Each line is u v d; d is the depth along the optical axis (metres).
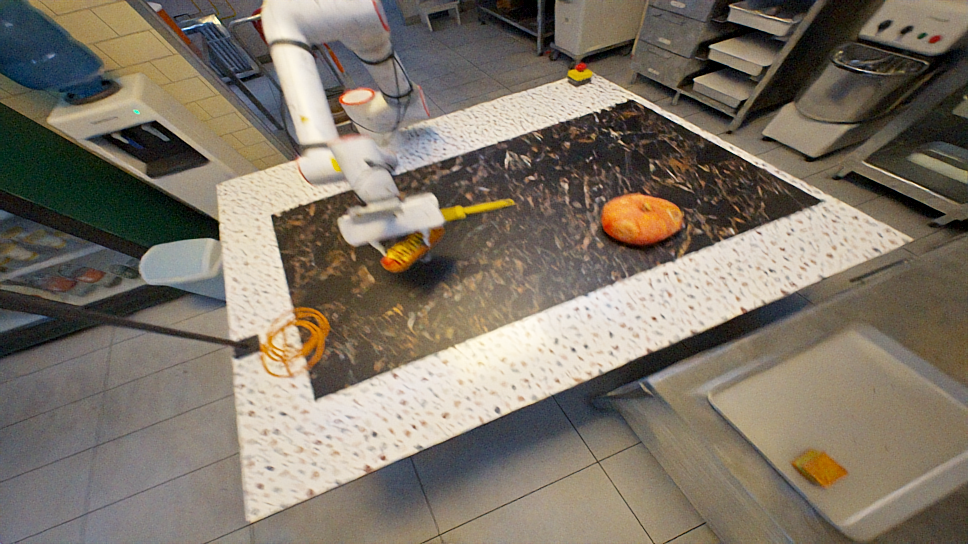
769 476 0.449
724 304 0.727
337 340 0.778
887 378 0.500
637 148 1.061
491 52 3.139
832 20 1.553
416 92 1.002
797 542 0.408
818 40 1.643
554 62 2.886
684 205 0.902
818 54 1.744
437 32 3.573
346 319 0.809
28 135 1.261
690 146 1.039
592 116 1.191
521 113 1.256
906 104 1.660
